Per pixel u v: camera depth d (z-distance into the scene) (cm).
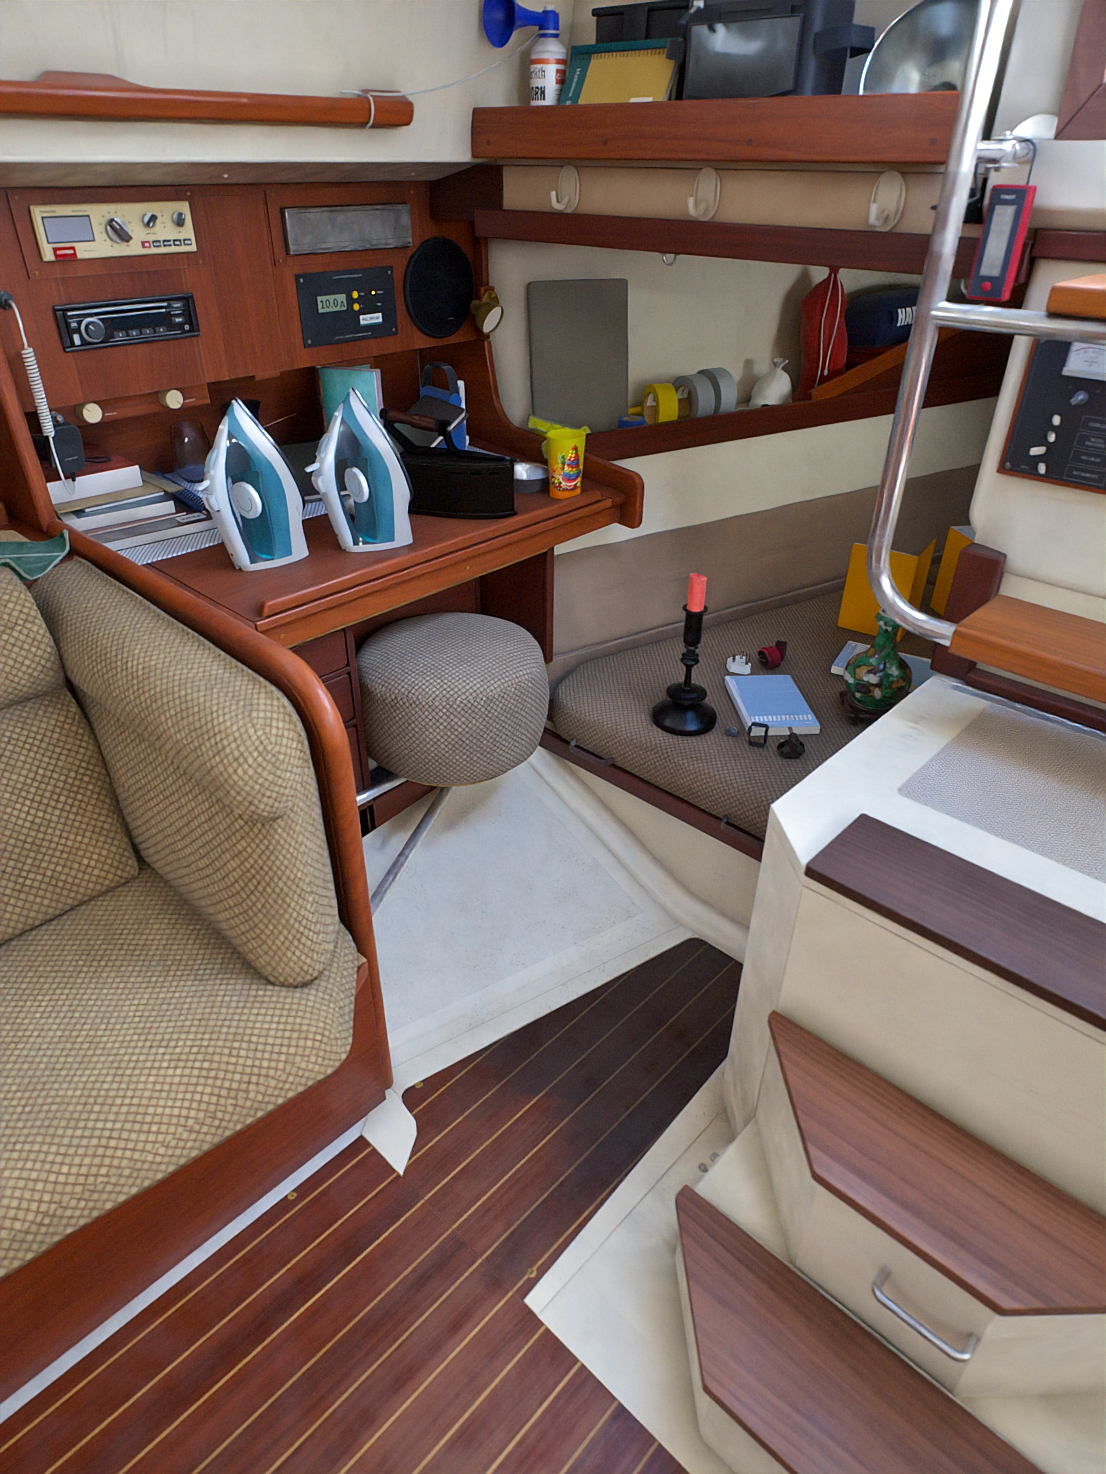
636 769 182.7
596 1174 141.6
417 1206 137.1
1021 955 96.2
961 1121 108.6
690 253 156.9
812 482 240.7
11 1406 114.9
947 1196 99.8
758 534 231.6
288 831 114.3
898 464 122.7
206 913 125.5
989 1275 92.8
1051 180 117.1
